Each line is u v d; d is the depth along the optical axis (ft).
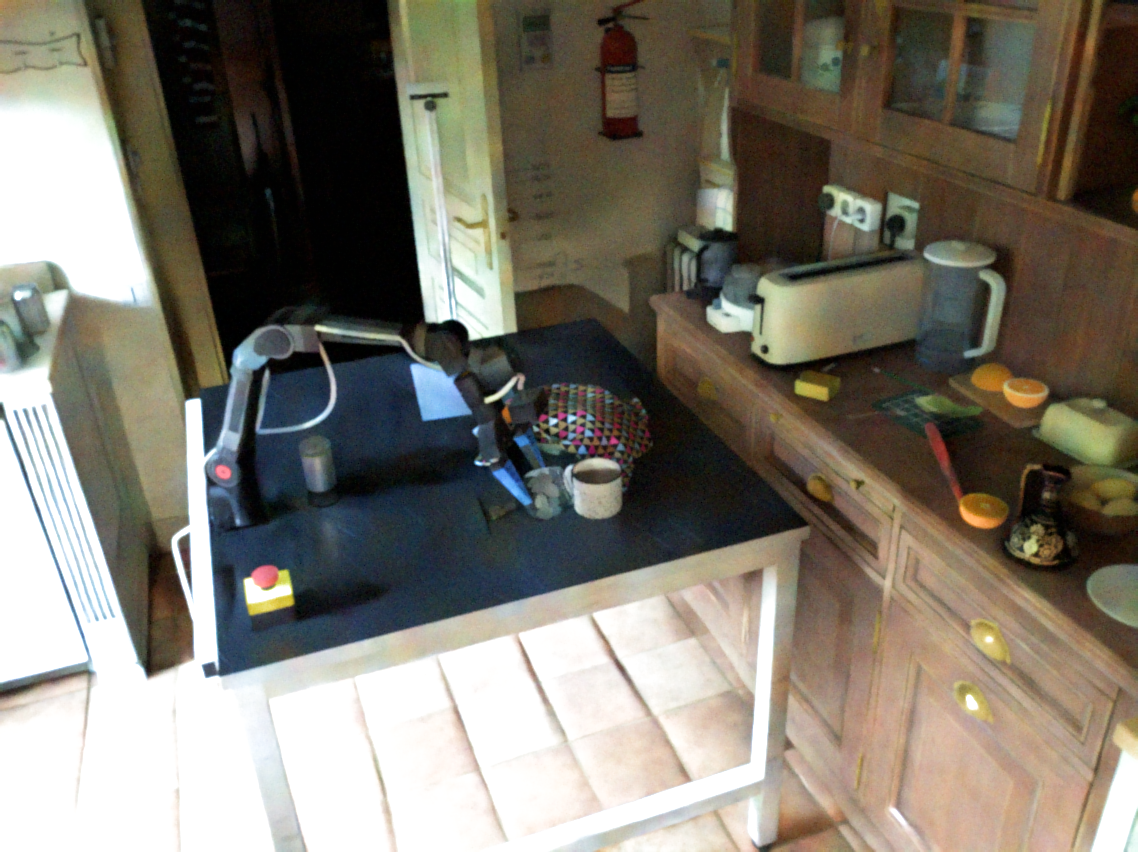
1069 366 6.181
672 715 8.087
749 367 6.924
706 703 8.187
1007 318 6.600
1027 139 4.943
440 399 7.258
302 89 20.342
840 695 6.705
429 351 5.210
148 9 16.110
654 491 6.028
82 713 8.421
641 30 9.842
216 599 5.292
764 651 6.136
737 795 6.544
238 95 17.085
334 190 23.166
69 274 9.008
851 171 7.884
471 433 6.782
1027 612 4.747
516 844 6.198
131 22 9.228
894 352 7.029
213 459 5.640
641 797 7.385
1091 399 5.829
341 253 19.025
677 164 10.607
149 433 9.903
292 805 5.302
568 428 6.265
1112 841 4.176
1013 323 6.557
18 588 8.015
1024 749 4.971
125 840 7.253
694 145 10.579
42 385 7.313
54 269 8.947
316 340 5.174
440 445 6.655
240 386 5.442
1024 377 6.562
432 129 7.202
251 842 7.187
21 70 8.202
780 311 6.646
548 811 7.308
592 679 8.498
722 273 7.931
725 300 7.519
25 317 8.021
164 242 10.167
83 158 8.640
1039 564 4.735
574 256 10.661
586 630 9.062
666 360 8.272
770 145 7.890
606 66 9.590
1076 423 5.636
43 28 8.128
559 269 10.667
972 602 5.127
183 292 10.449
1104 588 4.580
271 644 4.950
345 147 25.219
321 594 5.287
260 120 17.379
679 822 7.165
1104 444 5.498
